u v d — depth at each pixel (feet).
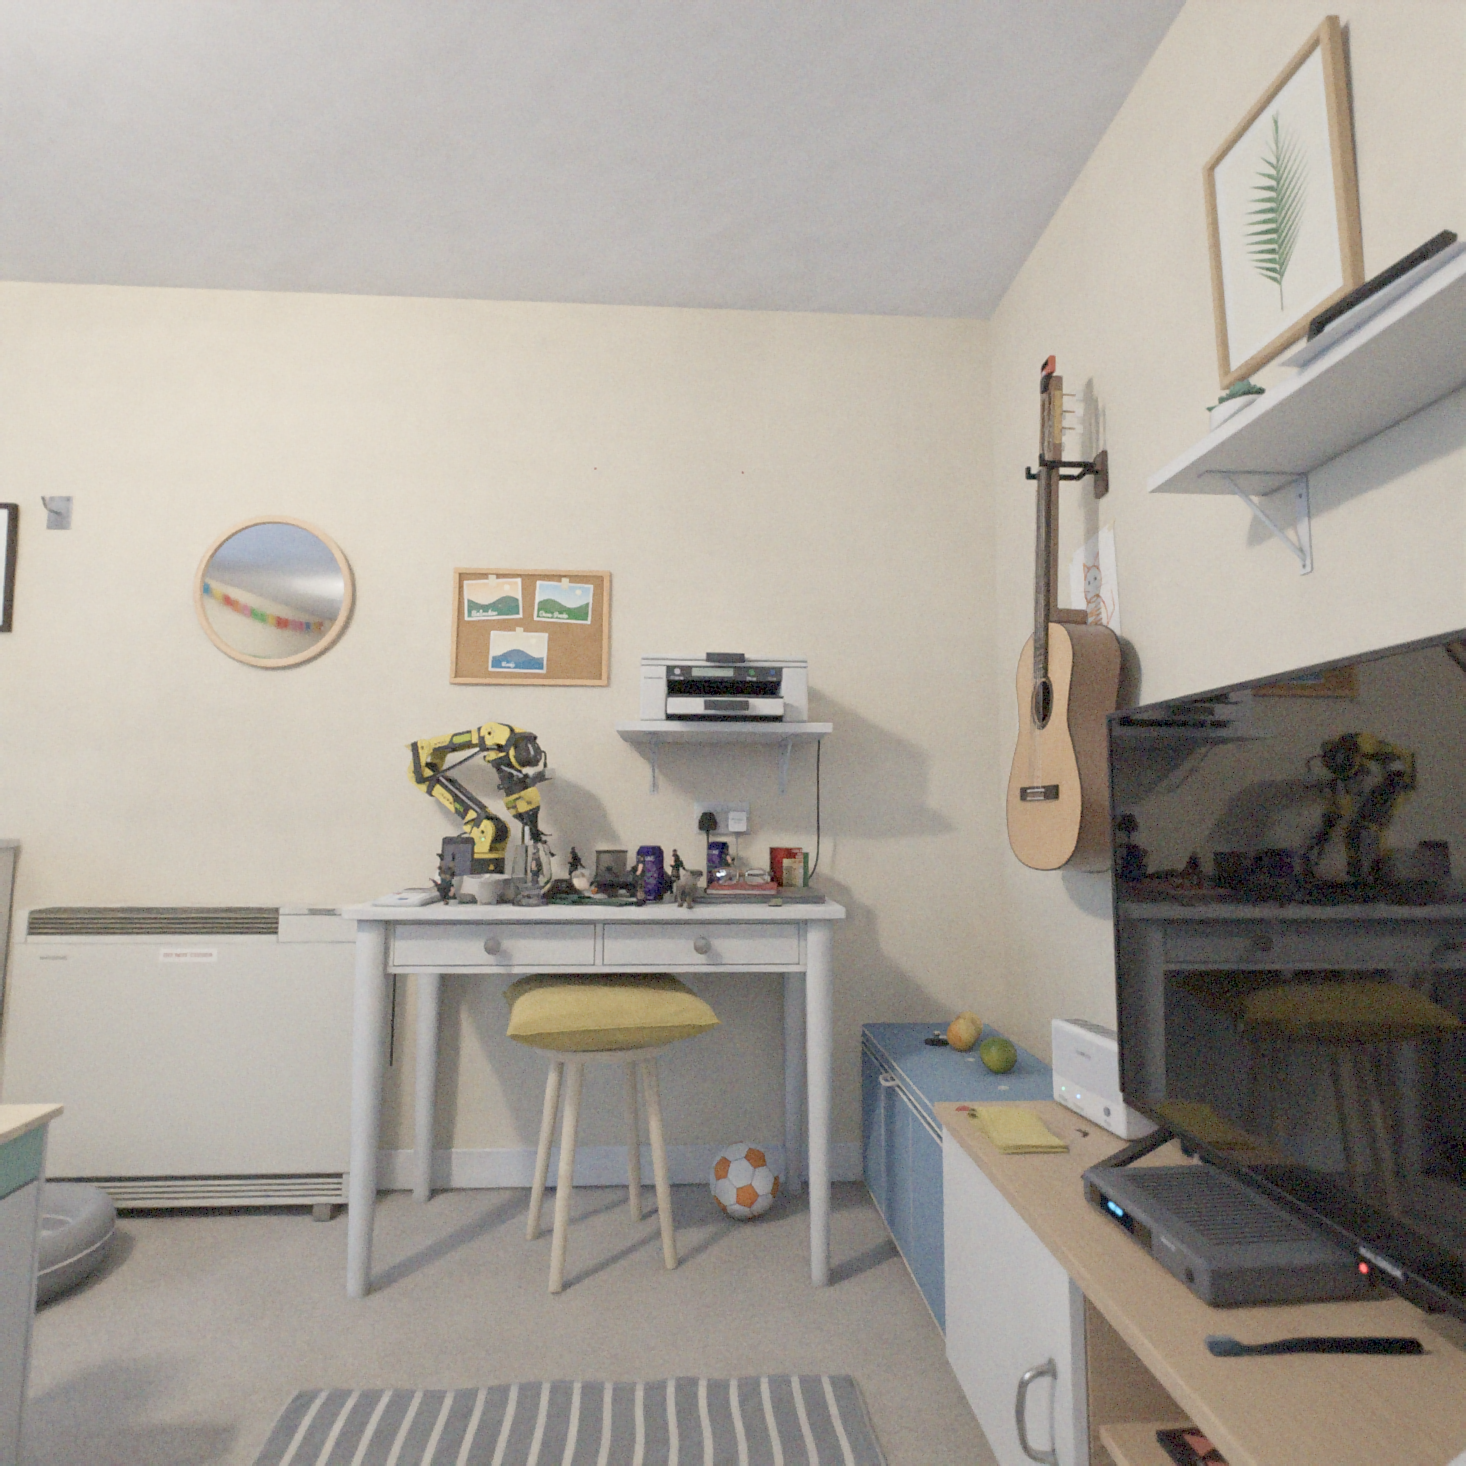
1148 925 3.987
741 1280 5.902
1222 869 3.447
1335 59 3.815
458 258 7.497
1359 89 3.780
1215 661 4.757
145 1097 6.758
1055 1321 3.342
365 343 7.991
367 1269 5.714
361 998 5.809
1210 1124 3.506
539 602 7.820
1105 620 5.994
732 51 5.455
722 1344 5.185
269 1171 6.758
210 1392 4.730
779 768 7.821
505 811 7.658
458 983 7.495
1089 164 6.320
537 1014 5.722
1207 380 4.859
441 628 7.780
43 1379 4.831
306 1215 6.824
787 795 7.815
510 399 8.019
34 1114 3.813
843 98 5.806
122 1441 4.357
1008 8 5.155
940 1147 5.191
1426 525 3.413
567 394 8.055
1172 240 5.226
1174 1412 3.212
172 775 7.524
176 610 7.661
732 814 7.640
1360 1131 2.735
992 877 7.851
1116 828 4.291
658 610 7.909
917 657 8.007
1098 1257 3.127
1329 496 3.929
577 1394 4.674
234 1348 5.120
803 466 8.120
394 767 7.639
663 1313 5.505
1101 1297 2.900
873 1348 5.154
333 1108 6.830
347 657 7.707
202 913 6.949
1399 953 2.595
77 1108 6.722
